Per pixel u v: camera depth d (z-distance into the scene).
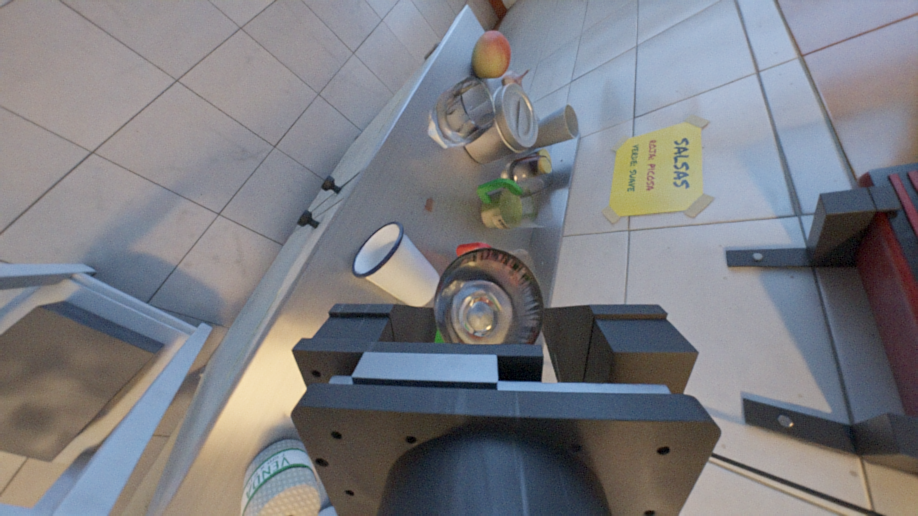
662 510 0.063
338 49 1.219
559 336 0.126
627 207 0.490
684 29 0.621
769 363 0.278
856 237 0.235
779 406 0.259
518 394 0.058
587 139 0.668
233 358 0.383
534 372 0.070
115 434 0.275
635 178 0.509
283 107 1.038
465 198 0.468
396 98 0.652
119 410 0.604
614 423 0.052
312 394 0.061
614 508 0.064
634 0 0.846
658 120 0.542
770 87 0.418
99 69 0.714
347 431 0.060
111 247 0.704
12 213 0.598
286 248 0.726
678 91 0.543
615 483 0.060
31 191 0.620
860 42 0.360
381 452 0.062
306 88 1.105
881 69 0.329
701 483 0.269
